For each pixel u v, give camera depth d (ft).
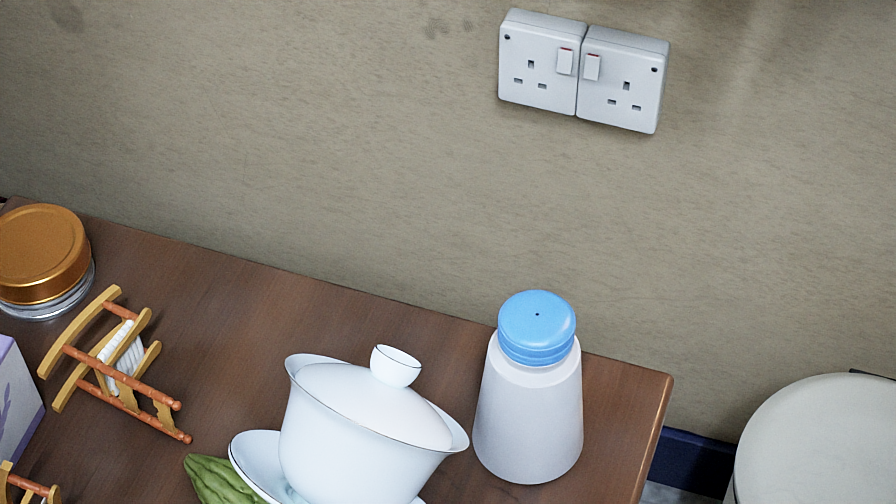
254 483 1.922
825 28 3.289
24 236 2.498
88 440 2.303
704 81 3.569
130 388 2.253
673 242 4.084
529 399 2.068
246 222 4.806
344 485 1.941
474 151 4.104
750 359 4.364
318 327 2.478
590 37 3.518
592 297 4.421
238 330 2.475
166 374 2.405
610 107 3.635
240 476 1.952
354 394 1.957
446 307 4.753
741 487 3.674
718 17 3.392
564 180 4.056
